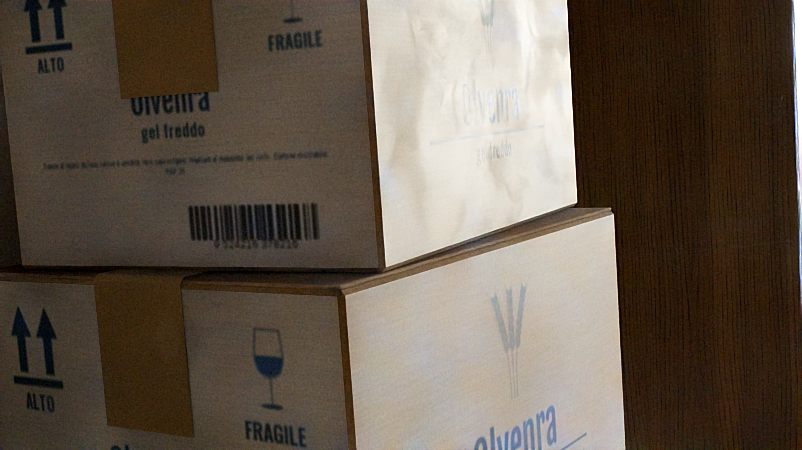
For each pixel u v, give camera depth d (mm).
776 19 898
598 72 979
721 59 924
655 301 978
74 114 471
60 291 474
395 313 421
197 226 449
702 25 928
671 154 955
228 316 423
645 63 957
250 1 425
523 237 509
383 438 414
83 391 473
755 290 933
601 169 989
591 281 567
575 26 985
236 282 422
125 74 455
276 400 416
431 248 448
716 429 964
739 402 951
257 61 426
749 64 913
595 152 990
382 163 413
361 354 403
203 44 436
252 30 426
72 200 477
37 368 488
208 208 445
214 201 444
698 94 937
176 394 443
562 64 586
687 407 975
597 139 987
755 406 945
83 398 474
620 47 966
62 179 478
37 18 473
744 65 915
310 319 402
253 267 439
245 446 427
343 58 409
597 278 573
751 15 907
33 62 478
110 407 465
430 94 449
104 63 460
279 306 409
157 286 441
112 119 462
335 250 421
